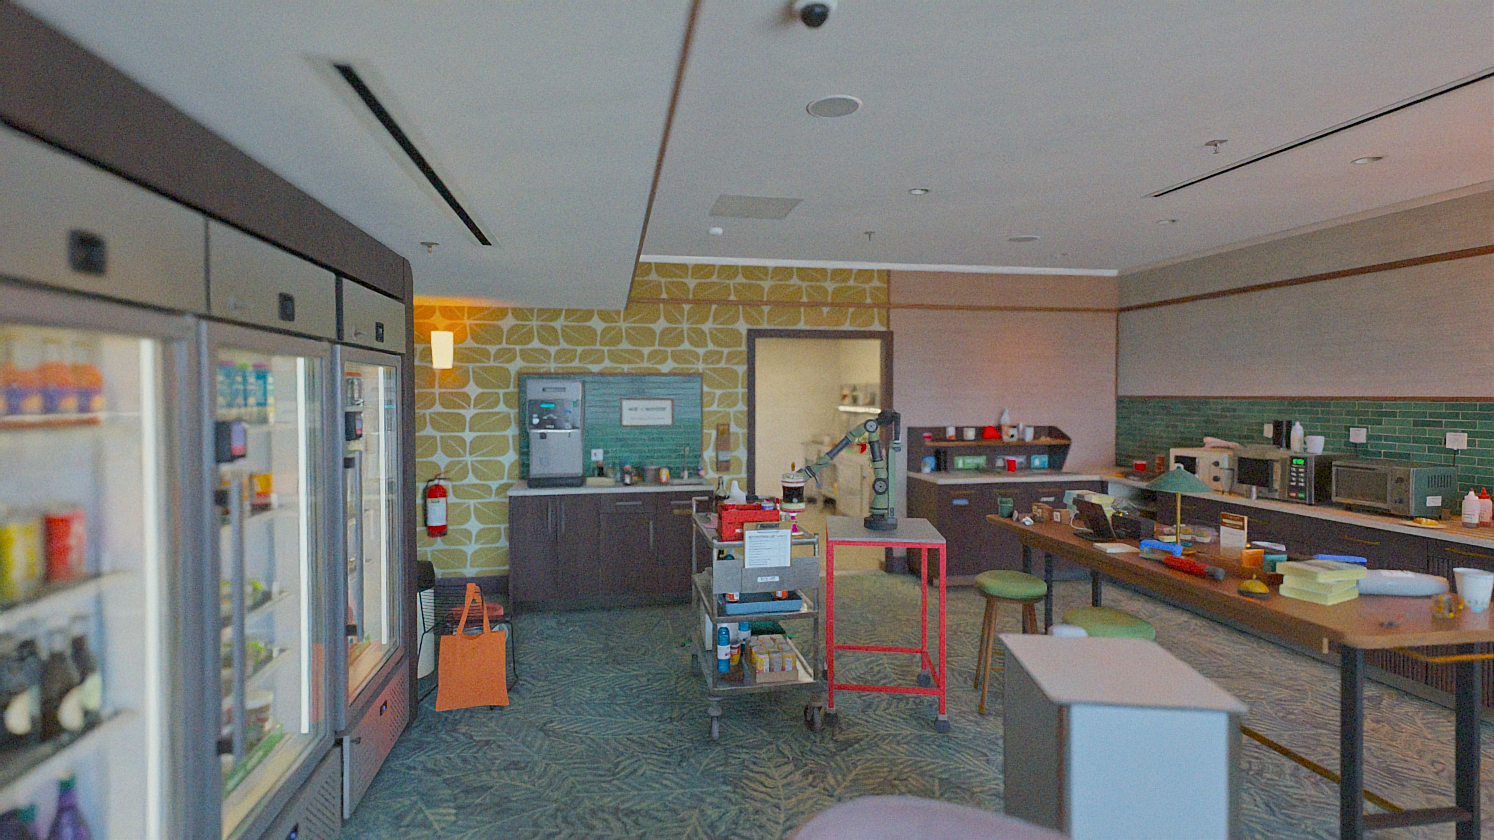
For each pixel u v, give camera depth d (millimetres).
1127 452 6360
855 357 9337
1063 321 6384
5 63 1128
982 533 5677
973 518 5657
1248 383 5195
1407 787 2869
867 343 8906
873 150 3224
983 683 3461
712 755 3053
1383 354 4325
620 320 5657
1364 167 3552
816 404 9932
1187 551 3004
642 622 4809
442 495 5303
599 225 2825
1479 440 3868
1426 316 4109
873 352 8708
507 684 3801
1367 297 4411
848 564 6424
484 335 5469
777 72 2442
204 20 1298
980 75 2476
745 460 5879
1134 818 1652
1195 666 4073
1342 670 2235
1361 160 3474
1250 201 4147
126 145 1395
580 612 5032
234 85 1566
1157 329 6026
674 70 1475
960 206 4195
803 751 3086
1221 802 1633
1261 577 2574
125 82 1397
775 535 3142
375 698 2836
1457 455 3962
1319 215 4496
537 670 3988
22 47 1160
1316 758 3076
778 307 5894
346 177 2214
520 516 4955
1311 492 4272
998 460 6276
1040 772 1796
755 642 3411
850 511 8048
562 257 3489
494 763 2999
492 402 5493
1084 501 3378
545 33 1327
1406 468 3797
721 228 4731
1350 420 4500
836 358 9967
